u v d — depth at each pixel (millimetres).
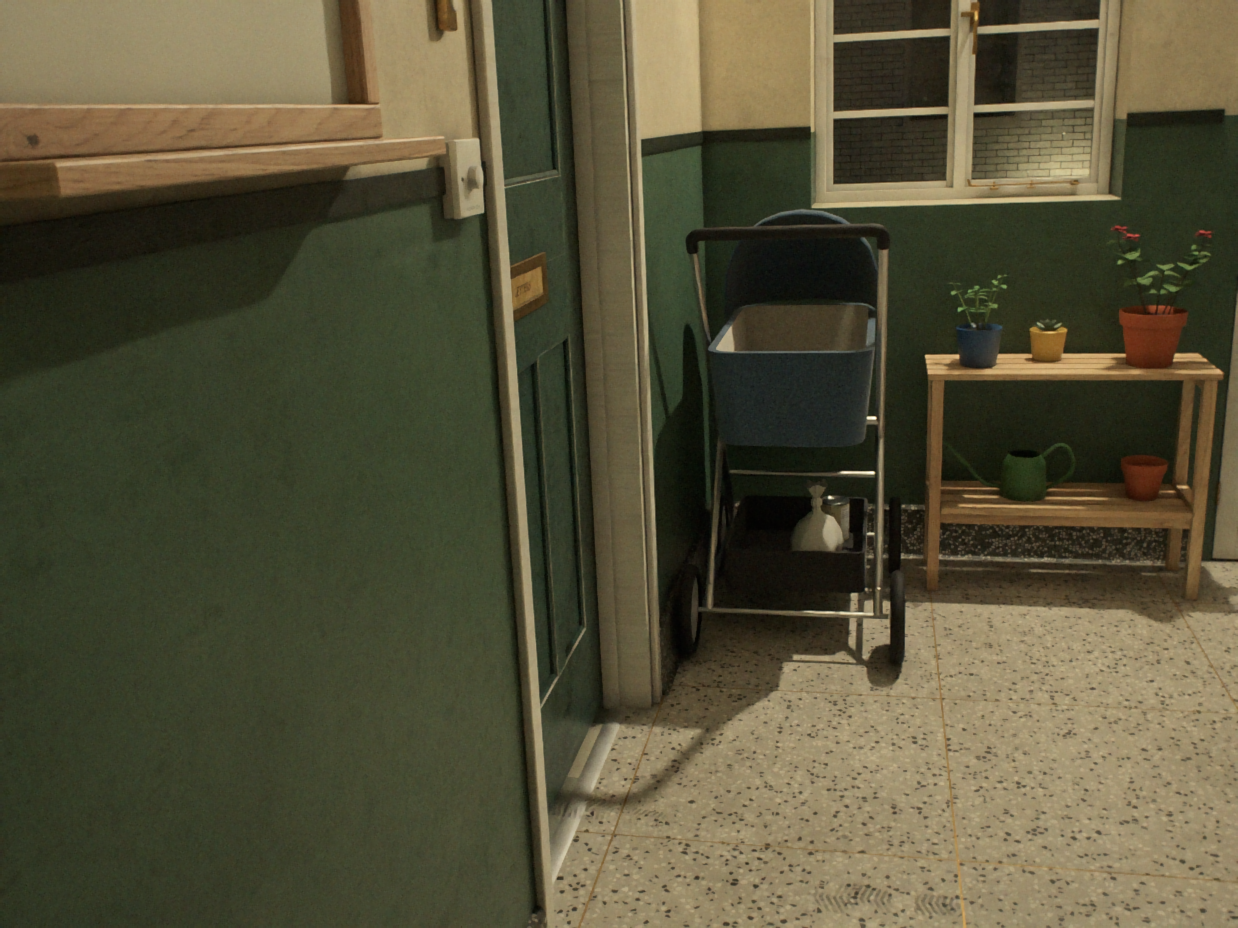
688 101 3106
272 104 924
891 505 3317
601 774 2424
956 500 3243
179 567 858
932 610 3136
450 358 1397
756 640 3005
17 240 683
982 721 2563
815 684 2761
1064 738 2480
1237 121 3063
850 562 2897
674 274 2928
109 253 765
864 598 3232
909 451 3461
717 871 2097
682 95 3011
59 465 730
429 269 1328
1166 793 2268
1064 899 1983
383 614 1216
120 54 764
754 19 3222
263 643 977
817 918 1962
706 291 3449
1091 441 3353
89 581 759
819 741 2512
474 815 1504
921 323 3356
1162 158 3120
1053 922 1927
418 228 1295
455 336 1413
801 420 2706
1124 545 3400
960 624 3045
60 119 681
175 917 858
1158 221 3164
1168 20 3031
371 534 1184
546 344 2196
